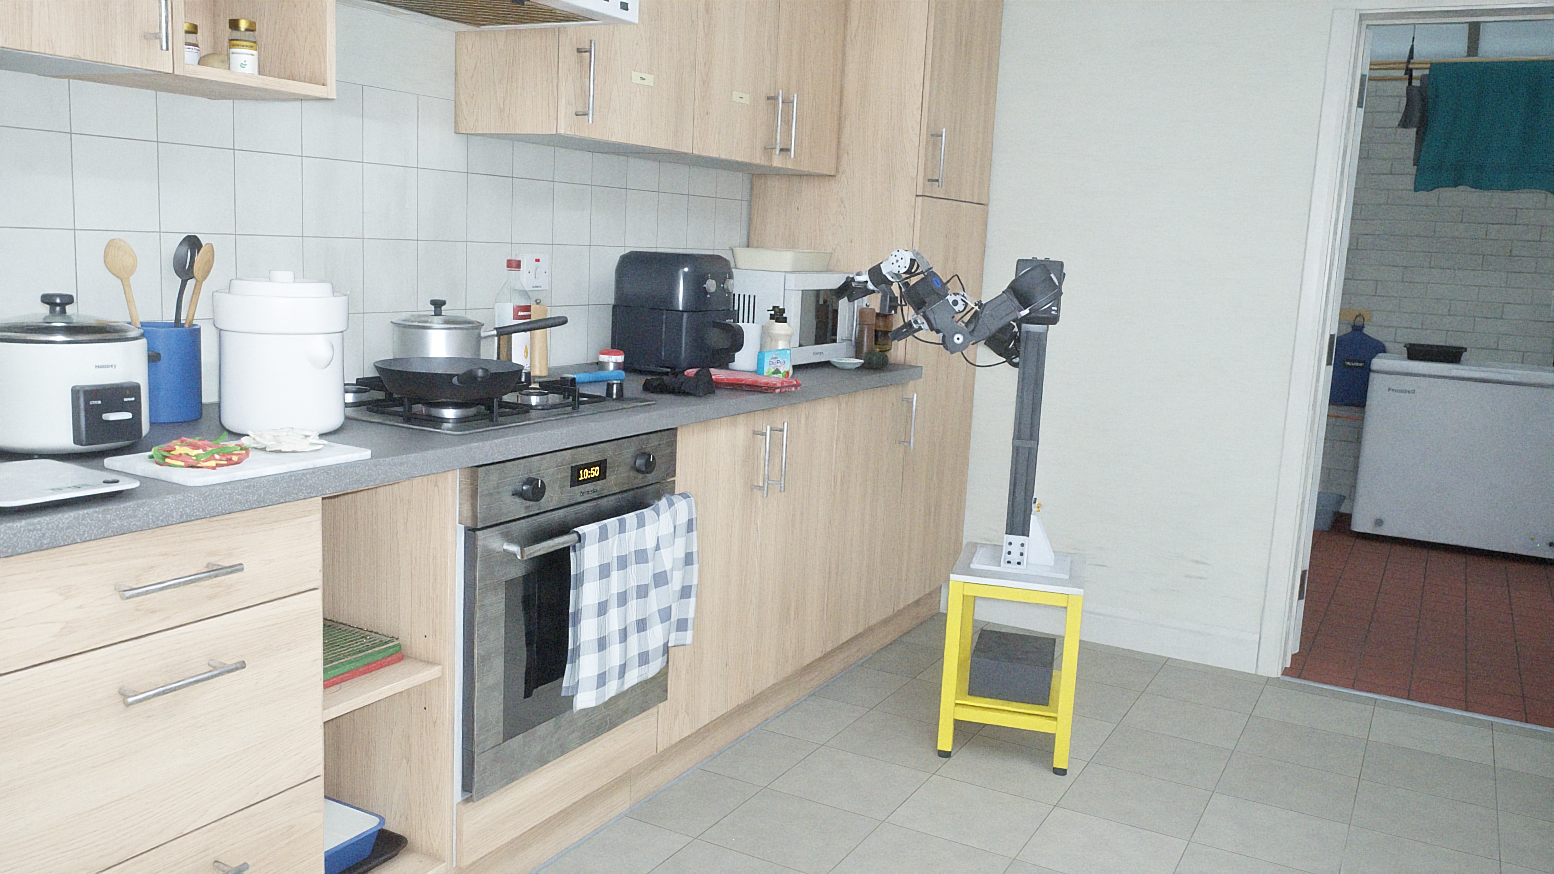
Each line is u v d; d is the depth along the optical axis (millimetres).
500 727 2176
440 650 2107
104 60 1722
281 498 1684
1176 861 2647
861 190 3696
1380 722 3518
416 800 2177
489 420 2186
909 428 3739
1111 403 4012
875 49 3625
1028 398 3091
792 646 3214
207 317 2255
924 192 3623
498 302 2931
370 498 2146
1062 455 4109
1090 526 4091
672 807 2778
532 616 2218
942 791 2929
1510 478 5527
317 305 1950
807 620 3274
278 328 1923
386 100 2560
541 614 2240
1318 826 2846
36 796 1473
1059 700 3022
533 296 3039
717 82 3093
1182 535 3952
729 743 3114
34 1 1630
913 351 3694
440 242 2743
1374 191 6254
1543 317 5970
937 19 3555
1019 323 3292
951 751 3164
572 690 2286
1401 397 5698
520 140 2865
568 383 2519
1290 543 3789
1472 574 5300
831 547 3351
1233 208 3769
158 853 1628
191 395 2073
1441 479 5658
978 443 4244
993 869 2573
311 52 2066
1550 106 4618
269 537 1724
